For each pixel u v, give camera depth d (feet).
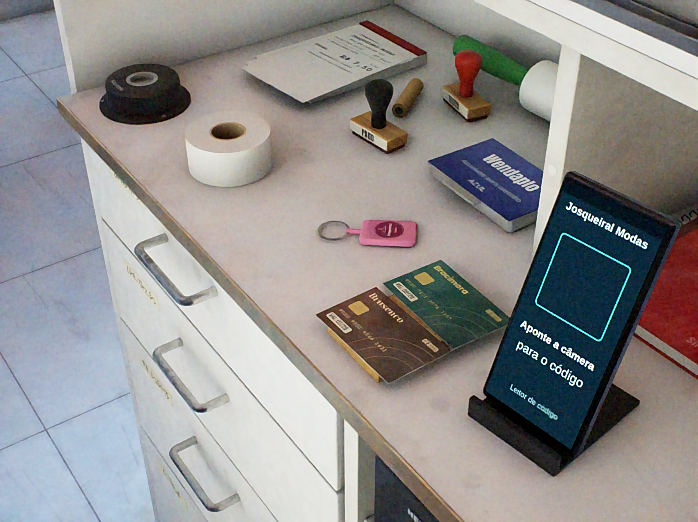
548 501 1.865
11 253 6.882
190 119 3.067
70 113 3.099
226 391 2.982
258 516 3.166
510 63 3.121
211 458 3.399
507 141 2.954
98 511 5.080
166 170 2.825
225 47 3.463
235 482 3.252
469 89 3.053
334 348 2.212
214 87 3.242
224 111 2.873
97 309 6.388
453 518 1.843
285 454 2.729
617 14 1.854
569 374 1.904
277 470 2.838
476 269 2.446
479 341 2.230
